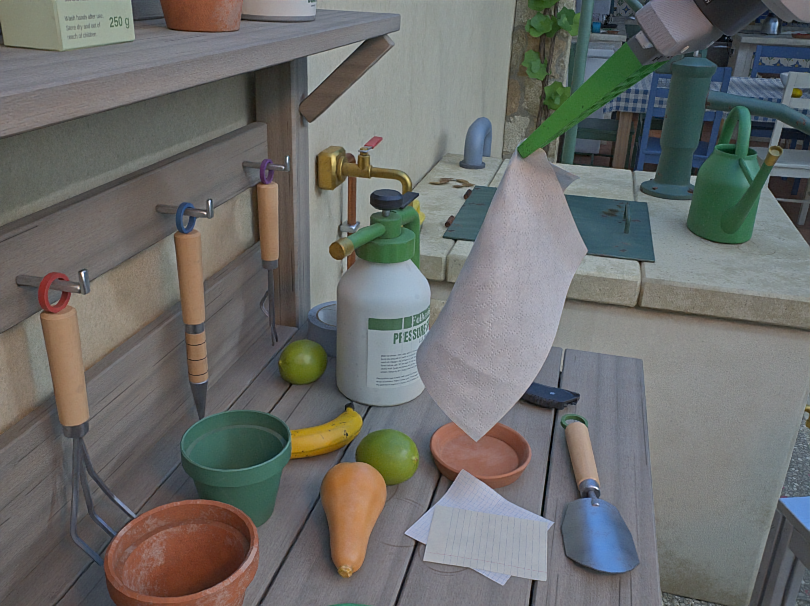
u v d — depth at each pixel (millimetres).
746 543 1820
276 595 710
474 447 925
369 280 963
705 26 471
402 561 756
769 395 1669
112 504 818
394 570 745
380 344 975
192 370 911
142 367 865
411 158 2186
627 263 1697
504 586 732
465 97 2943
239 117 1094
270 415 821
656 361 1702
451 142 2778
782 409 1674
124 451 853
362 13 1041
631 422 1006
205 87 989
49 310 643
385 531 795
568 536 789
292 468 886
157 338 888
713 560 1860
